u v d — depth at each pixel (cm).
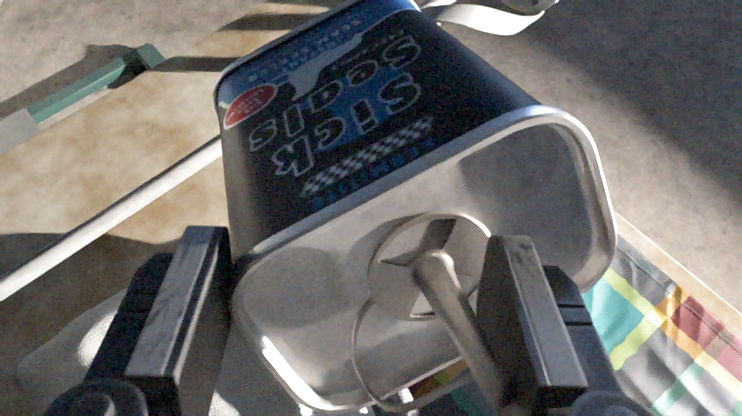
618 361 43.7
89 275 48.1
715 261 112.1
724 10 143.9
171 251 49.0
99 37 144.3
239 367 41.2
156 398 8.3
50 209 51.2
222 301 11.0
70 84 131.9
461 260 12.1
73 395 7.6
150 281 10.2
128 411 7.5
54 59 141.1
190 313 9.1
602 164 123.2
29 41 144.1
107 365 8.7
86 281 47.8
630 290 46.3
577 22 143.1
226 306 11.4
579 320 9.9
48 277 48.1
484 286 11.7
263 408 39.8
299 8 62.5
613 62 136.7
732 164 122.5
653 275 46.9
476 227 11.8
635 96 131.7
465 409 42.3
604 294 46.2
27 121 124.3
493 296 11.0
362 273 11.8
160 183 45.2
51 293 47.4
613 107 130.3
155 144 54.3
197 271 9.9
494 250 11.0
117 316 9.5
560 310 10.1
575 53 138.3
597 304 45.8
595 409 7.8
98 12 148.5
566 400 8.4
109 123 55.6
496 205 11.7
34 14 148.7
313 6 62.6
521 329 9.2
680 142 125.4
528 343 8.9
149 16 147.4
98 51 142.0
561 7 145.7
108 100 57.0
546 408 8.4
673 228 115.7
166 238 49.6
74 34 144.9
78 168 53.2
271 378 40.4
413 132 11.8
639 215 117.2
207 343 9.9
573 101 131.4
